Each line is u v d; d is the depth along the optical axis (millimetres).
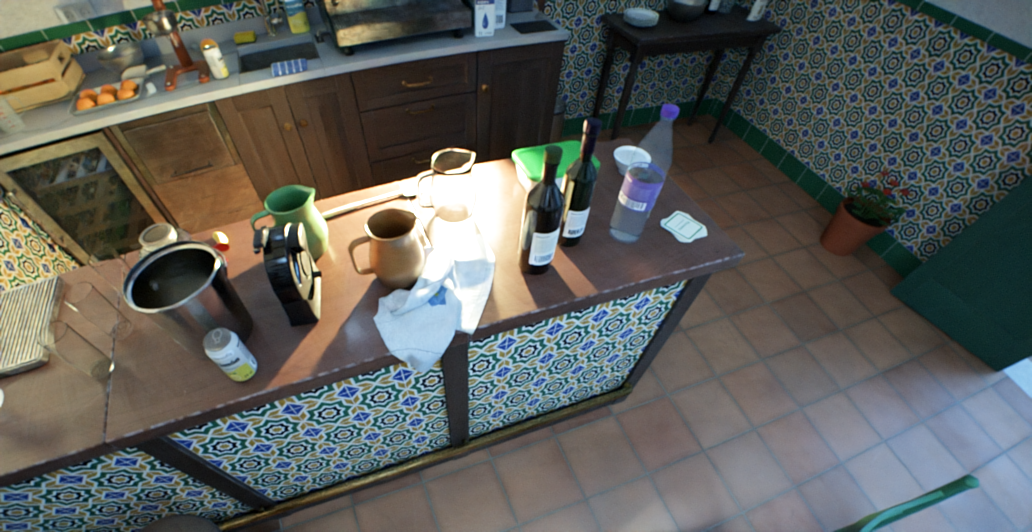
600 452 1724
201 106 1583
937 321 2041
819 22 2203
